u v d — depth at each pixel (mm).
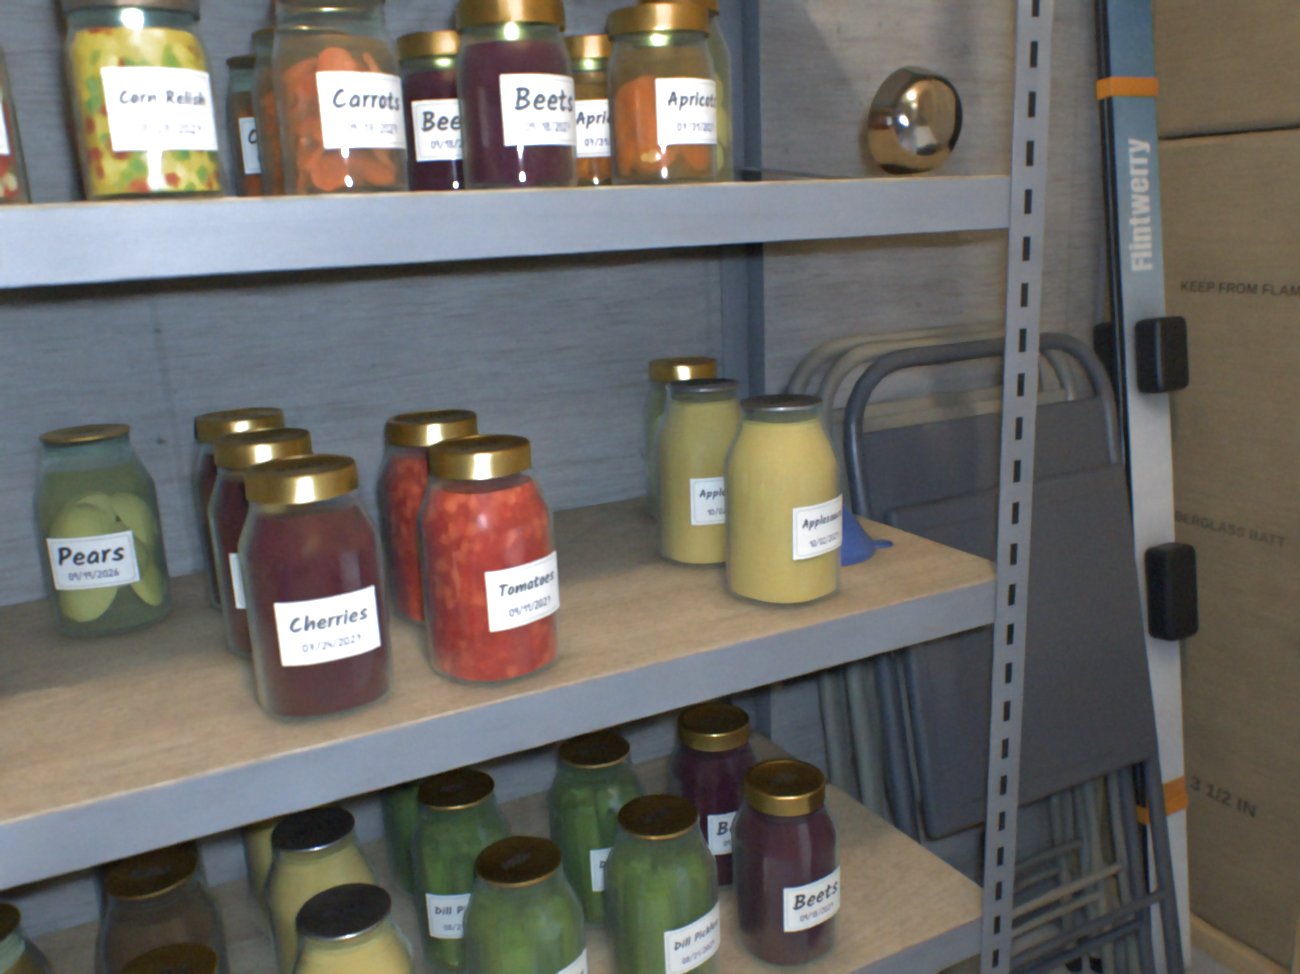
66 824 649
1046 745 1342
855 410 1256
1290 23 1337
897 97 844
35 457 1018
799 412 892
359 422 1153
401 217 670
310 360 1117
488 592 767
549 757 1344
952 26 1406
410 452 914
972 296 1512
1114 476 1407
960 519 1291
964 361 1529
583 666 821
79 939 1081
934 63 1404
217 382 1080
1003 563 971
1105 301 1632
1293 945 1530
